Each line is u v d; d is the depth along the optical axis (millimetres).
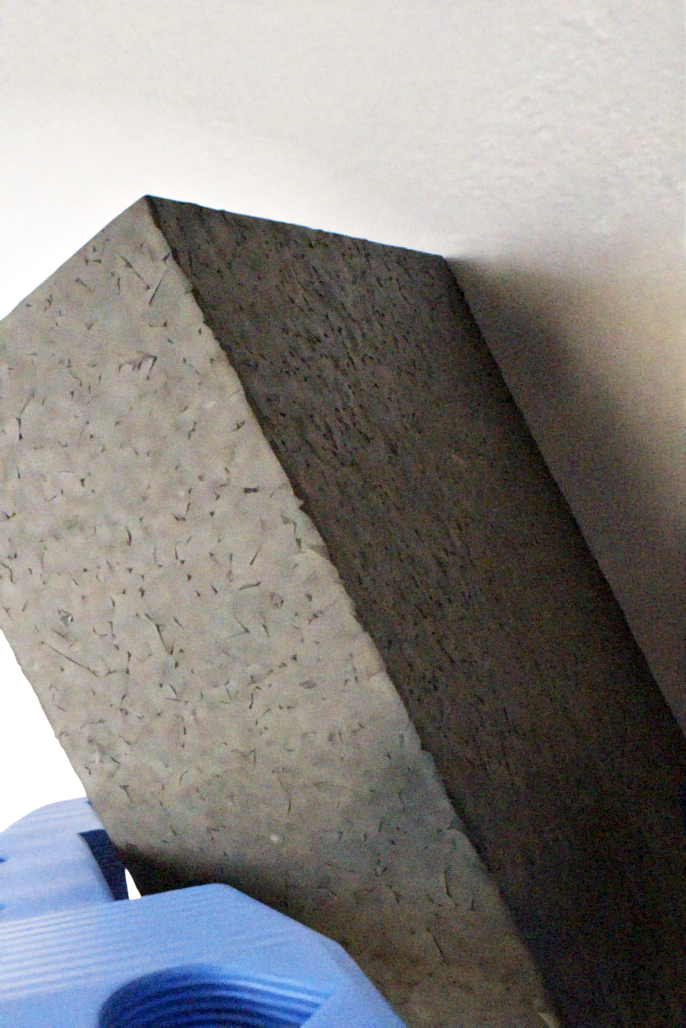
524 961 73
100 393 77
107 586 81
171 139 133
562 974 75
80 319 76
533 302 118
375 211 124
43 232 146
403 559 81
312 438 77
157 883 87
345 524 76
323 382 82
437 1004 77
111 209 140
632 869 93
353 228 125
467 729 78
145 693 83
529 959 73
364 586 74
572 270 115
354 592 73
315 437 77
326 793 77
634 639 121
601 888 86
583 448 120
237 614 77
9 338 80
